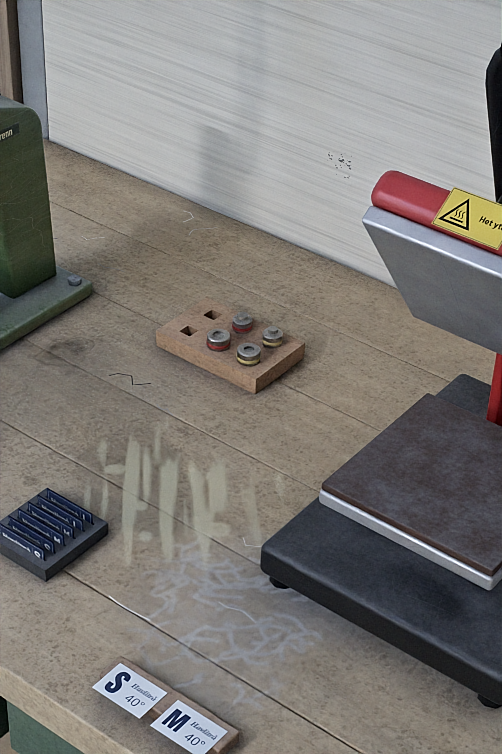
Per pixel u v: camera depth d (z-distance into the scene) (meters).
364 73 1.435
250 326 1.417
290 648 1.118
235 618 1.142
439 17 1.353
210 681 1.090
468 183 1.418
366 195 1.505
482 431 1.167
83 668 1.096
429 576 1.128
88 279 1.519
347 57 1.439
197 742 1.028
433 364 1.418
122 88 1.655
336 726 1.059
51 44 1.695
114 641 1.119
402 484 1.113
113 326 1.453
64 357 1.409
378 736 1.053
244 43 1.513
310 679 1.094
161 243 1.580
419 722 1.064
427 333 1.459
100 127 1.707
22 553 1.174
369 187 1.497
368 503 1.094
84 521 1.206
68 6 1.649
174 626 1.133
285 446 1.312
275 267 1.548
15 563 1.183
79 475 1.272
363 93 1.447
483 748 1.047
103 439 1.312
